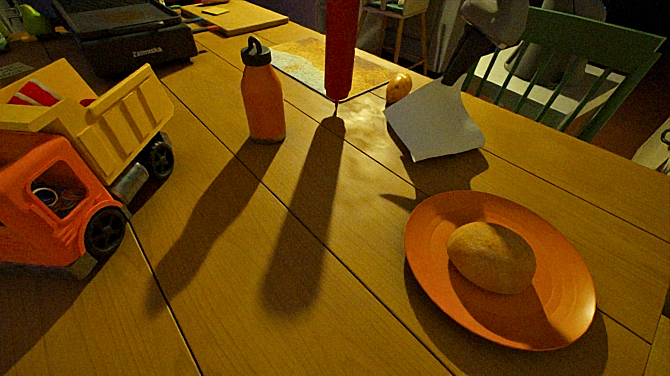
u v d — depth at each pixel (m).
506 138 0.540
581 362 0.275
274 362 0.269
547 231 0.368
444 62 2.320
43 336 0.280
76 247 0.297
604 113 0.691
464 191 0.411
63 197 0.302
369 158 0.488
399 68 0.760
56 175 0.319
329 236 0.372
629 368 0.272
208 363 0.267
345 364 0.269
